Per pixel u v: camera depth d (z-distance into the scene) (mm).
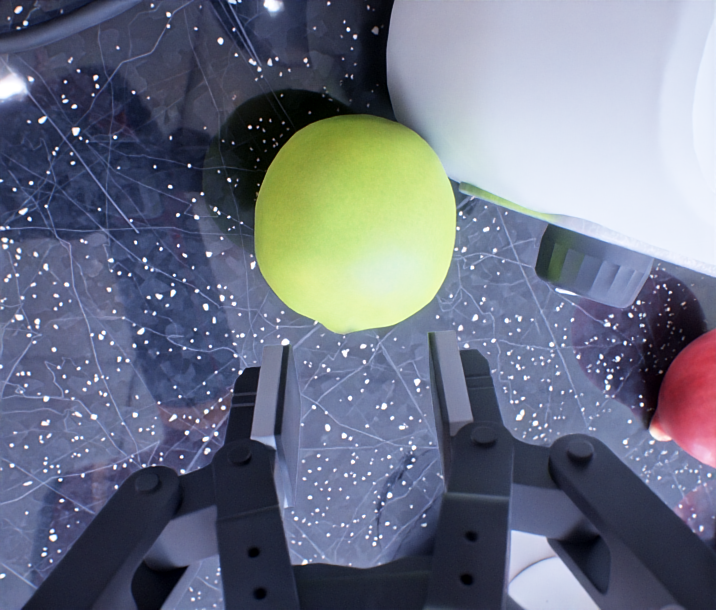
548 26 209
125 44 255
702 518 468
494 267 343
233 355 311
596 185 220
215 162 280
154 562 169
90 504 311
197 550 170
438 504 383
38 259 269
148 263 284
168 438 314
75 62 251
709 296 401
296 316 315
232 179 285
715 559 137
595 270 271
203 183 281
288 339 318
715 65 185
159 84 263
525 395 378
